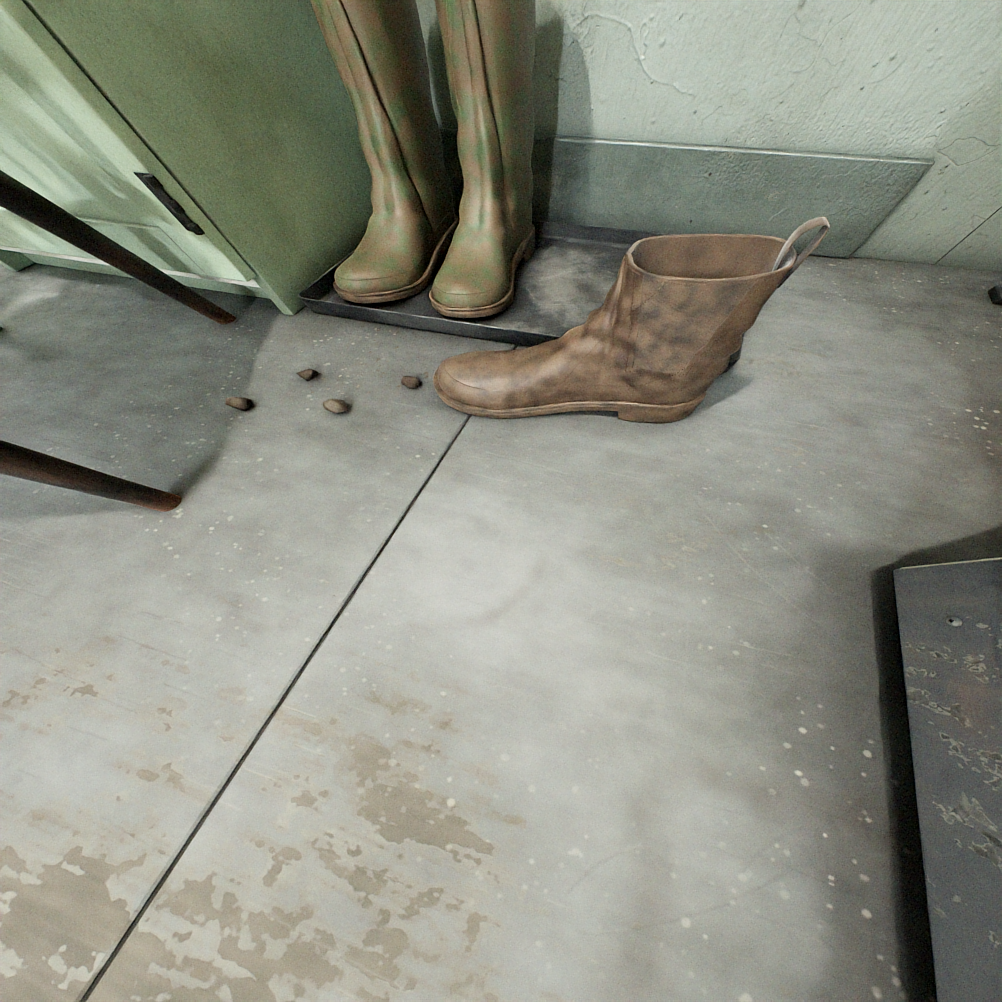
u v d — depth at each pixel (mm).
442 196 494
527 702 251
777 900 200
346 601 293
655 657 264
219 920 200
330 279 505
